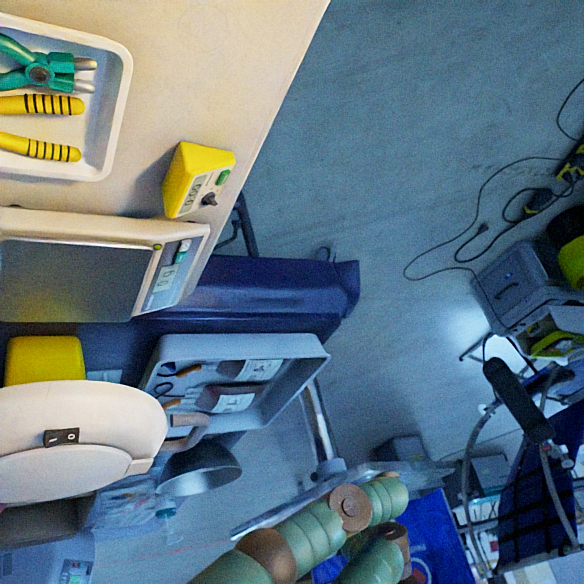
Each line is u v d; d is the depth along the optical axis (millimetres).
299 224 2071
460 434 5711
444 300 2934
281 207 1963
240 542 177
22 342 918
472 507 11952
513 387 2654
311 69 1507
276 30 575
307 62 1485
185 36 556
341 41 1457
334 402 3879
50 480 390
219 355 1049
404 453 5071
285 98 1567
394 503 201
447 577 5043
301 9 562
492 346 3719
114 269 748
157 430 407
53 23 513
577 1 1536
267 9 553
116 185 699
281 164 1783
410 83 1634
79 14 512
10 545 1423
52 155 610
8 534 1428
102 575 7515
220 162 673
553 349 2600
